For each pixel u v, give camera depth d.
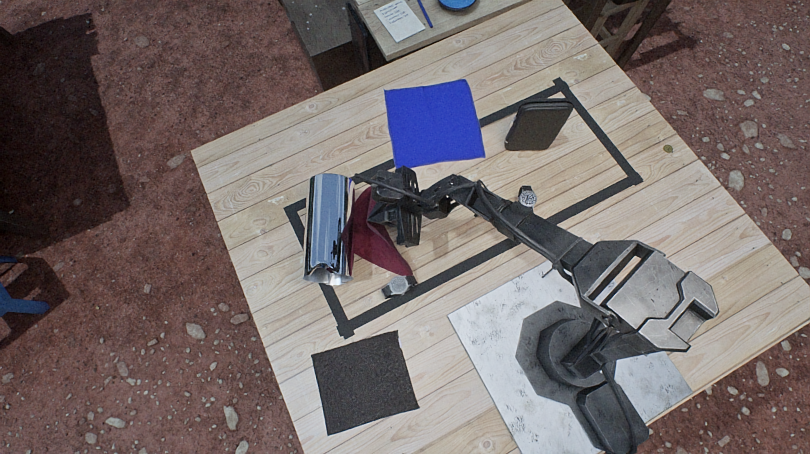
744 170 1.851
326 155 0.963
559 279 0.833
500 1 1.179
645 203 0.903
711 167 1.857
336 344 0.818
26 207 1.876
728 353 0.794
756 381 1.553
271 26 2.202
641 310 0.388
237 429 1.542
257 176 0.949
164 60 2.141
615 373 0.771
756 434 1.493
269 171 0.953
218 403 1.575
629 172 0.929
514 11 1.097
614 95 1.000
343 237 0.769
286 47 2.153
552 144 0.958
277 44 2.159
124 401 1.586
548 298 0.821
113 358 1.640
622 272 0.853
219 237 1.806
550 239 0.481
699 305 0.381
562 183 0.924
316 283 0.861
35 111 2.052
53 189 1.905
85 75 2.120
